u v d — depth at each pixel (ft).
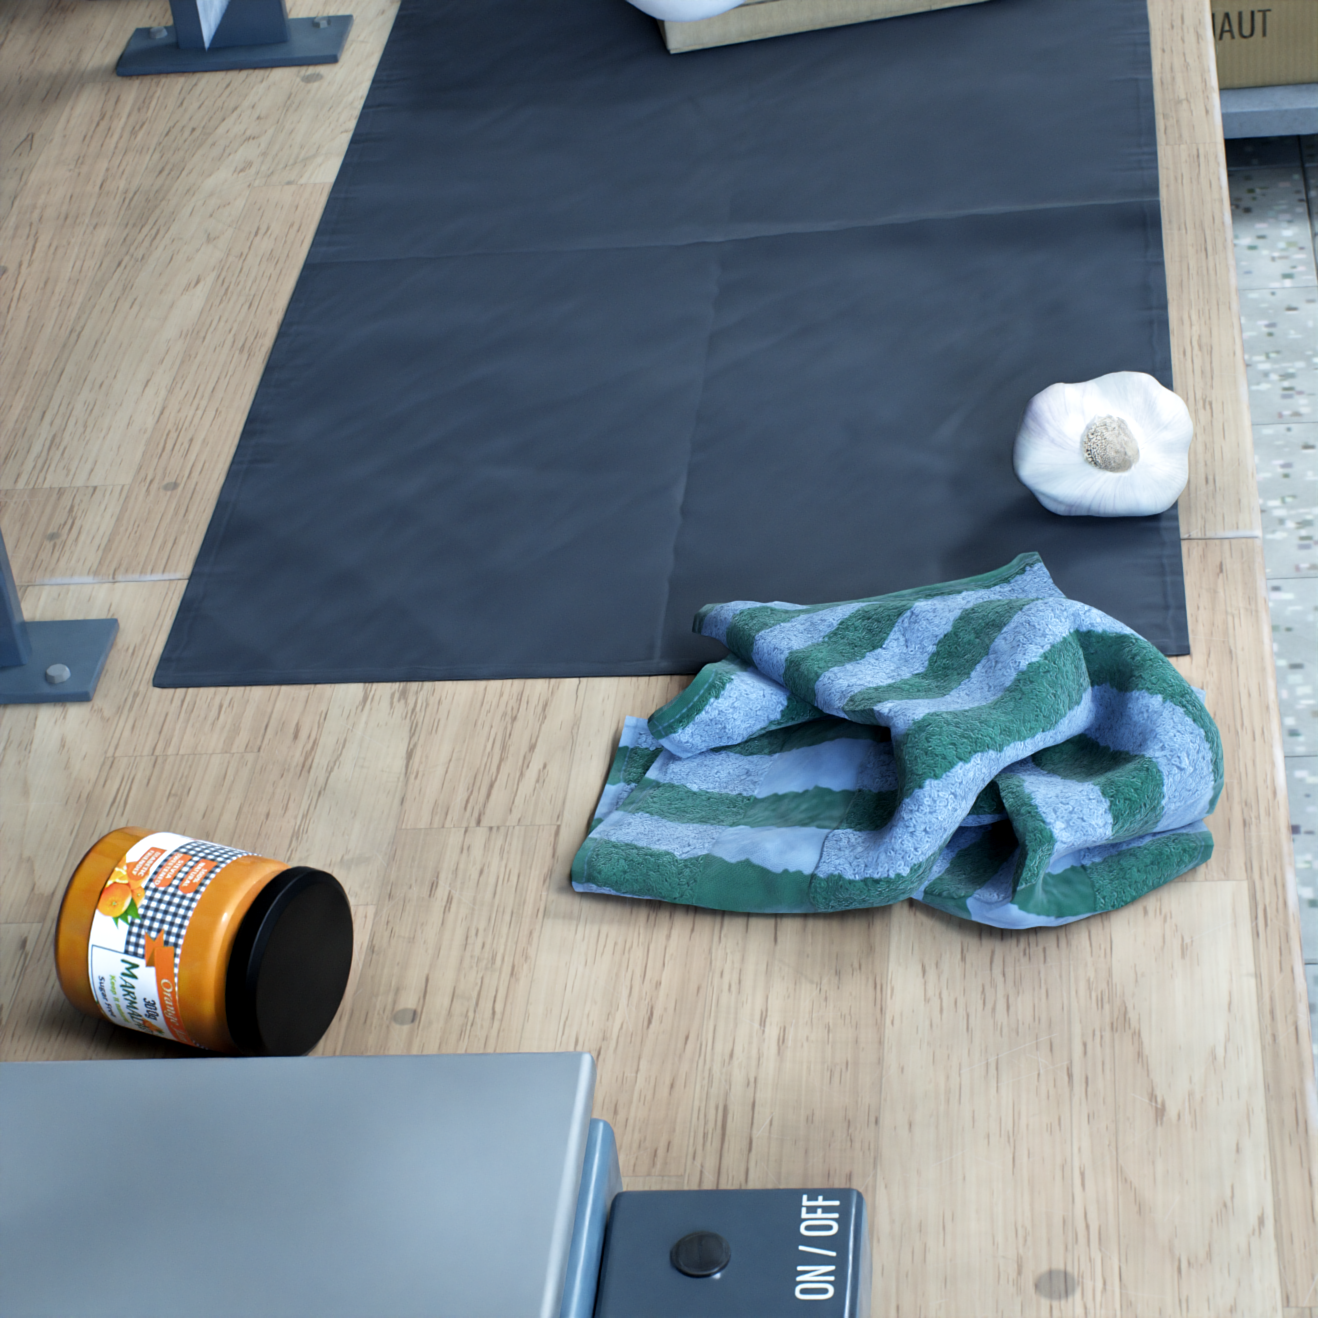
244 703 4.166
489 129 5.410
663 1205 3.160
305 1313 2.994
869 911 3.706
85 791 4.050
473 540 4.412
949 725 3.634
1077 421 4.192
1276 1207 3.272
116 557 4.478
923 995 3.582
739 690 3.890
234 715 4.147
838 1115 3.445
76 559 4.484
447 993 3.670
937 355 4.673
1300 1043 3.459
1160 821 3.645
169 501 4.581
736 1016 3.587
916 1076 3.480
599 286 4.943
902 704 3.683
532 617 4.248
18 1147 3.216
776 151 5.239
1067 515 4.283
